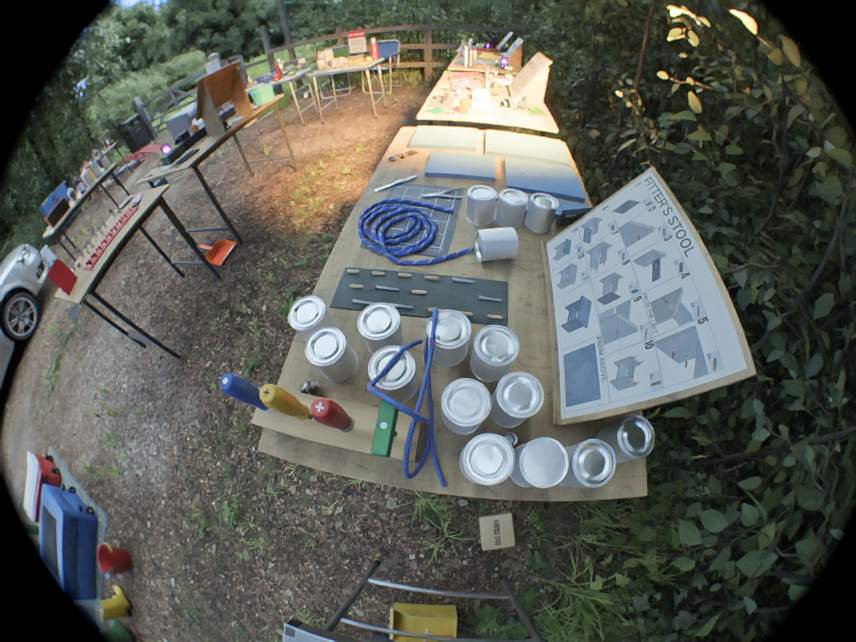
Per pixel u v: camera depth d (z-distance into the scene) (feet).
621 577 1.800
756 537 1.191
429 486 1.367
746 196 2.358
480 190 2.225
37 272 4.792
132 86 15.720
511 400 1.344
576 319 1.646
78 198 4.259
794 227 1.662
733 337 0.796
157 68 21.017
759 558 0.703
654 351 1.126
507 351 1.481
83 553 1.674
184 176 8.770
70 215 4.054
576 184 2.682
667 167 5.016
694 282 1.024
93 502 2.571
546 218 2.176
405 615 2.515
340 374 1.591
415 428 1.314
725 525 1.028
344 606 1.655
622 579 1.784
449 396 1.374
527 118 3.855
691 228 1.089
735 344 0.781
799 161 1.555
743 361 0.731
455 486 1.365
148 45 16.611
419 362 1.737
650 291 1.241
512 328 1.850
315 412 0.947
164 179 8.154
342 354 1.478
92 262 2.498
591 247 1.719
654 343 1.139
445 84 4.999
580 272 1.743
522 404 1.332
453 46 11.044
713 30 2.475
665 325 1.113
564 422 1.443
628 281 1.385
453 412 1.331
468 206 2.273
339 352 1.479
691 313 1.005
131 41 14.407
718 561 0.906
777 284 2.070
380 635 2.290
